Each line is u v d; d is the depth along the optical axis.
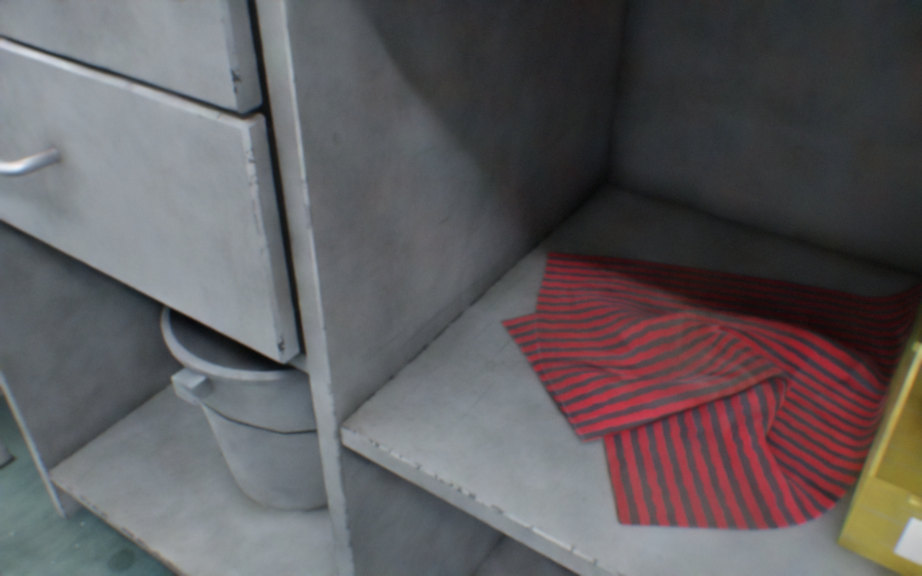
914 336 0.544
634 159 0.824
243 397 0.854
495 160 0.631
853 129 0.688
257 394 0.848
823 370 0.610
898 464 0.534
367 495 0.641
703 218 0.796
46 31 0.490
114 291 1.046
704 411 0.577
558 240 0.763
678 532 0.495
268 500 0.993
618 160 0.835
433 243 0.594
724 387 0.574
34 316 0.959
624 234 0.771
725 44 0.713
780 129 0.723
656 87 0.771
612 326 0.640
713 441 0.553
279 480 0.956
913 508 0.445
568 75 0.690
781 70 0.697
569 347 0.633
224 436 0.935
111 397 1.102
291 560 0.944
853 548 0.483
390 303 0.571
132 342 1.100
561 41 0.657
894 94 0.656
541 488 0.522
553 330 0.650
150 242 0.547
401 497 0.695
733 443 0.543
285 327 0.515
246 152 0.438
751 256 0.741
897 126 0.667
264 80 0.883
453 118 0.558
